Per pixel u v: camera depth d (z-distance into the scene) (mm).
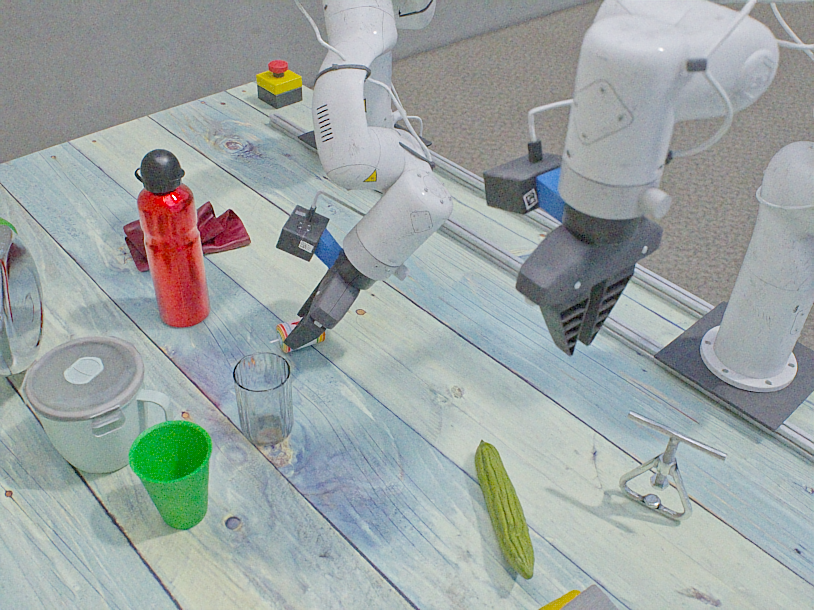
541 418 1026
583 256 625
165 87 3295
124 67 3133
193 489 830
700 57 535
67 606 803
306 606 815
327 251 1014
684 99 558
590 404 1048
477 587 839
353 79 914
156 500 836
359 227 986
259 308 1174
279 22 3499
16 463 940
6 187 1405
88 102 3107
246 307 1175
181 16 3182
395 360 1100
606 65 541
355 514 904
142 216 1025
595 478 955
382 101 1440
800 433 993
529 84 3903
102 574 833
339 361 1094
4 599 806
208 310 1148
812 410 1052
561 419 1026
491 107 3693
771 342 1003
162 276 1076
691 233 2952
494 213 1390
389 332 1143
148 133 1571
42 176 1436
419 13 1300
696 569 862
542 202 677
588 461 974
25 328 984
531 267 637
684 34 551
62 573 832
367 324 1155
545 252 637
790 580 854
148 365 1075
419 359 1103
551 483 947
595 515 914
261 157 1511
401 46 4041
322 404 1032
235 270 1242
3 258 927
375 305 1188
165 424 860
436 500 923
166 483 799
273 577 839
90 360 899
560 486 944
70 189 1405
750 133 3596
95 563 843
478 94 3795
